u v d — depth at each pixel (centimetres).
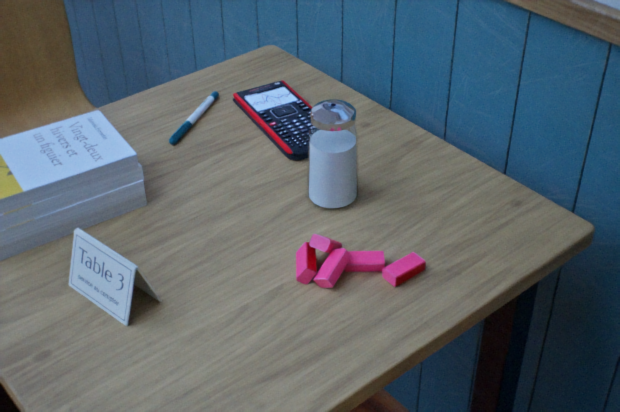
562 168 113.6
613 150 105.8
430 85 127.5
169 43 189.6
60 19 174.7
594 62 102.8
